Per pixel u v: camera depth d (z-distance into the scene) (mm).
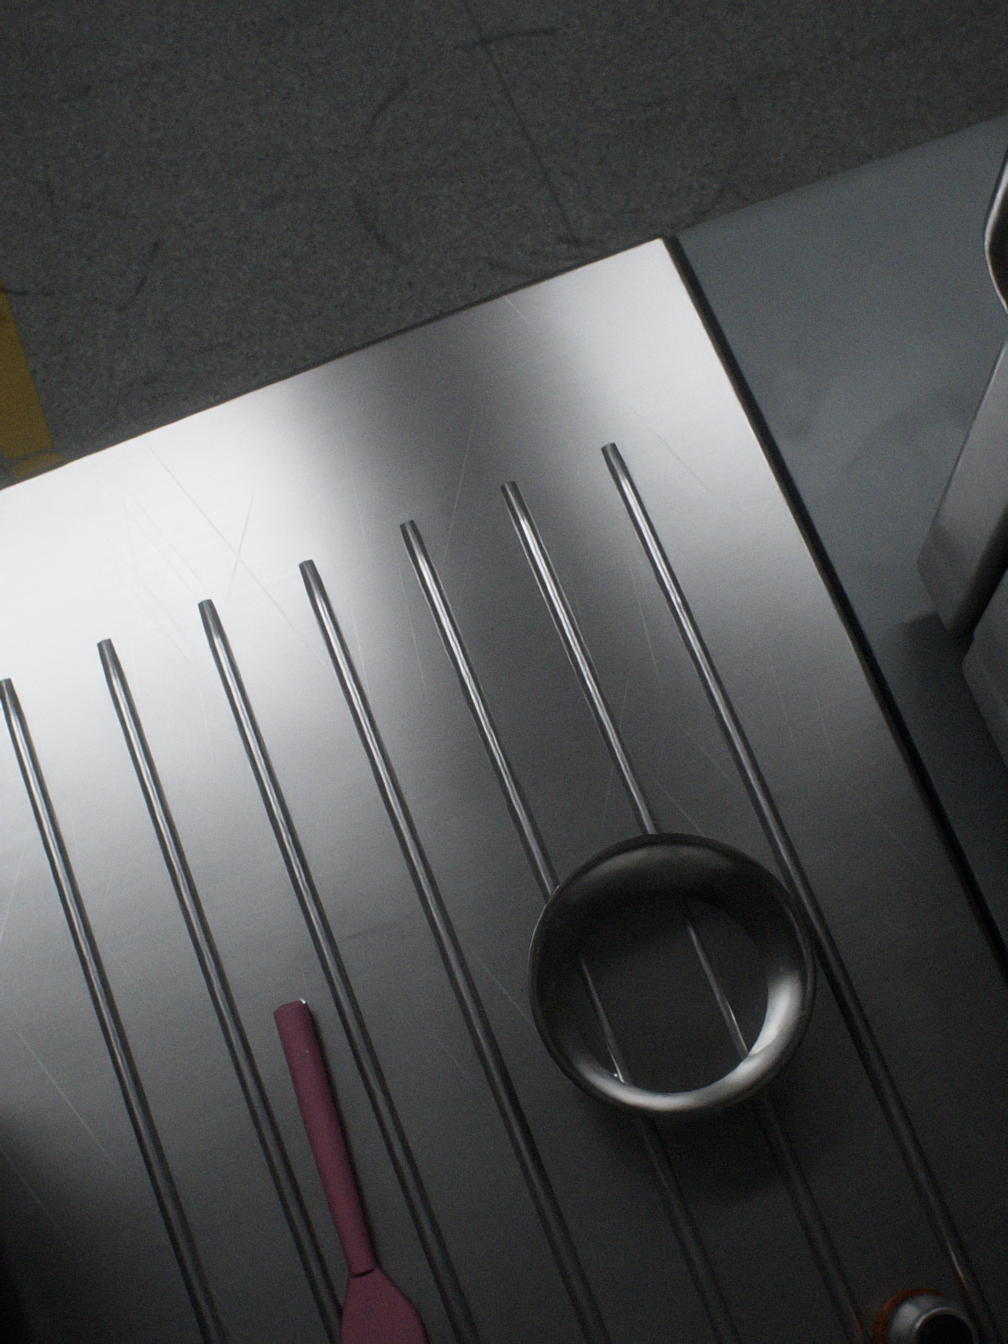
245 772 602
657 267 643
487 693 604
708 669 597
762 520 614
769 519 614
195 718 608
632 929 576
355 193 1688
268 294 1664
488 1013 575
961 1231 547
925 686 594
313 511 626
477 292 1651
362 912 586
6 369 1661
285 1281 556
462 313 643
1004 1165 551
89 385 1651
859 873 579
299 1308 553
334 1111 563
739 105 1688
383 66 1726
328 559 620
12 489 636
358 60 1730
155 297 1672
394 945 583
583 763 595
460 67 1720
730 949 572
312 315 1655
